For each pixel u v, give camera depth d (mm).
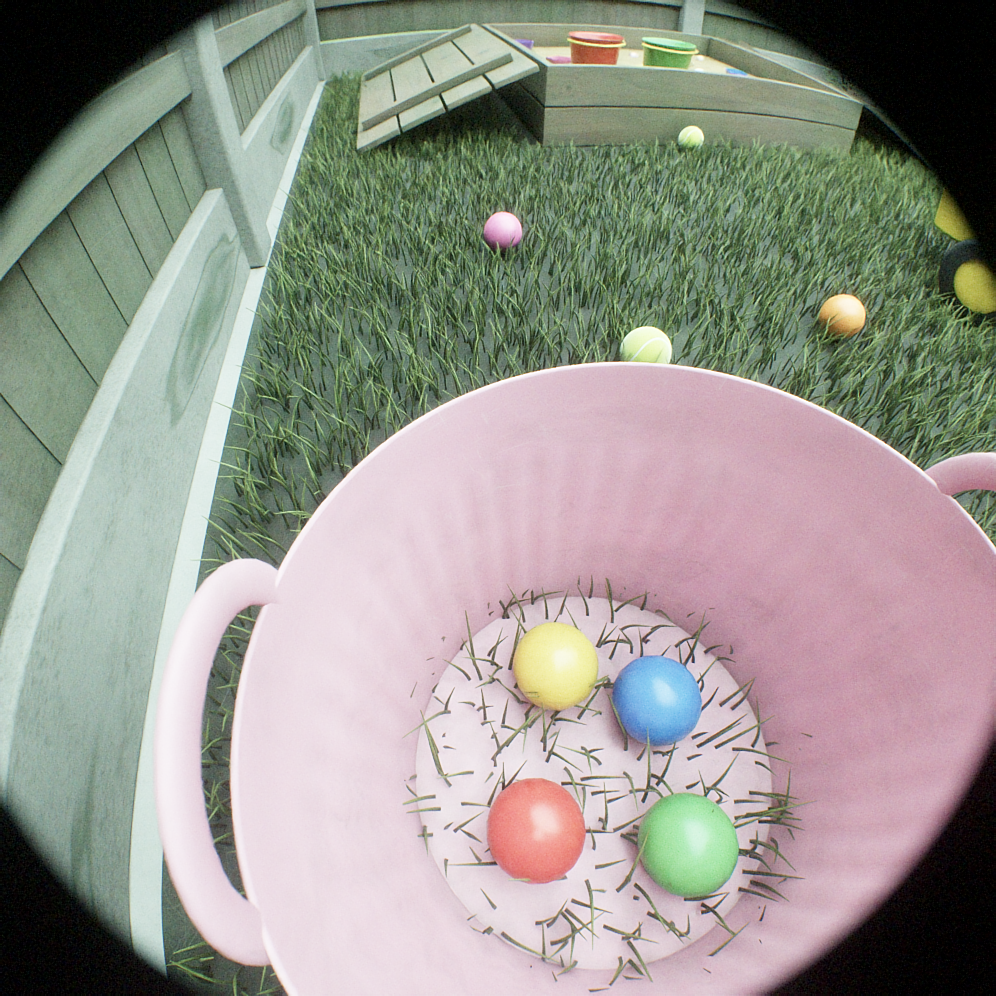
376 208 959
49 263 358
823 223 953
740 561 355
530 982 251
